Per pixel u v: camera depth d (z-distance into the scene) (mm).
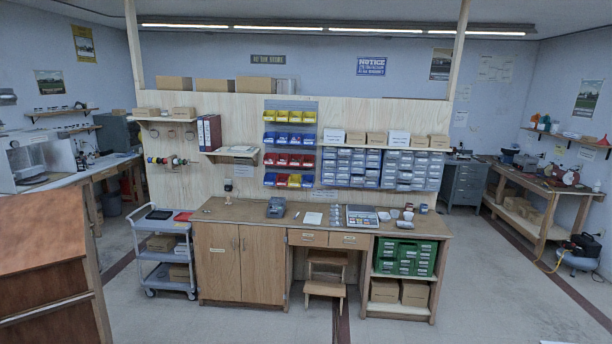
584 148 3779
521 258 3732
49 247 1289
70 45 4040
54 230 1430
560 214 4110
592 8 2744
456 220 4733
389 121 2603
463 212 5045
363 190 2809
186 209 3013
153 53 5195
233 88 2912
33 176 3244
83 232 1421
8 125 3318
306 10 3205
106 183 4692
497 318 2744
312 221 2470
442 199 5568
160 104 2713
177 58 5189
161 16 3762
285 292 2647
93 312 1369
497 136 5169
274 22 3687
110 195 4553
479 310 2835
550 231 3879
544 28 3706
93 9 3522
